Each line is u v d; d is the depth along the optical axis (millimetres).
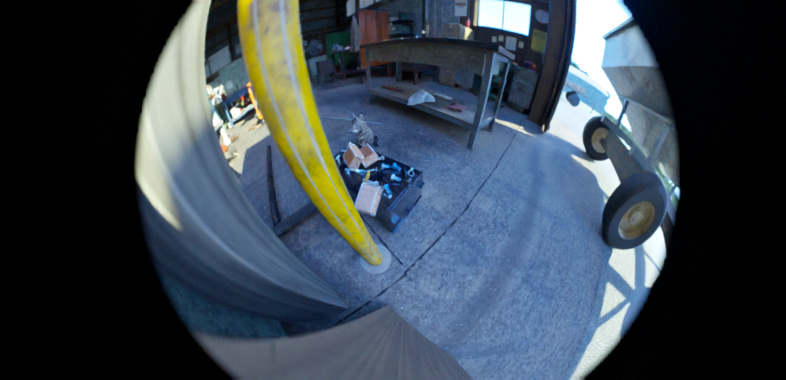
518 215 763
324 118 1742
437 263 615
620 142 506
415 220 783
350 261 613
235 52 2311
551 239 608
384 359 91
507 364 179
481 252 635
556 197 825
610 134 721
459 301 476
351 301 475
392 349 132
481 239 685
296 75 114
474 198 874
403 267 605
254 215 165
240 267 74
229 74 1667
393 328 240
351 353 70
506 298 444
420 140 1314
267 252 149
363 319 174
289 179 982
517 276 511
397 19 2854
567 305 283
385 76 3610
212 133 78
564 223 660
